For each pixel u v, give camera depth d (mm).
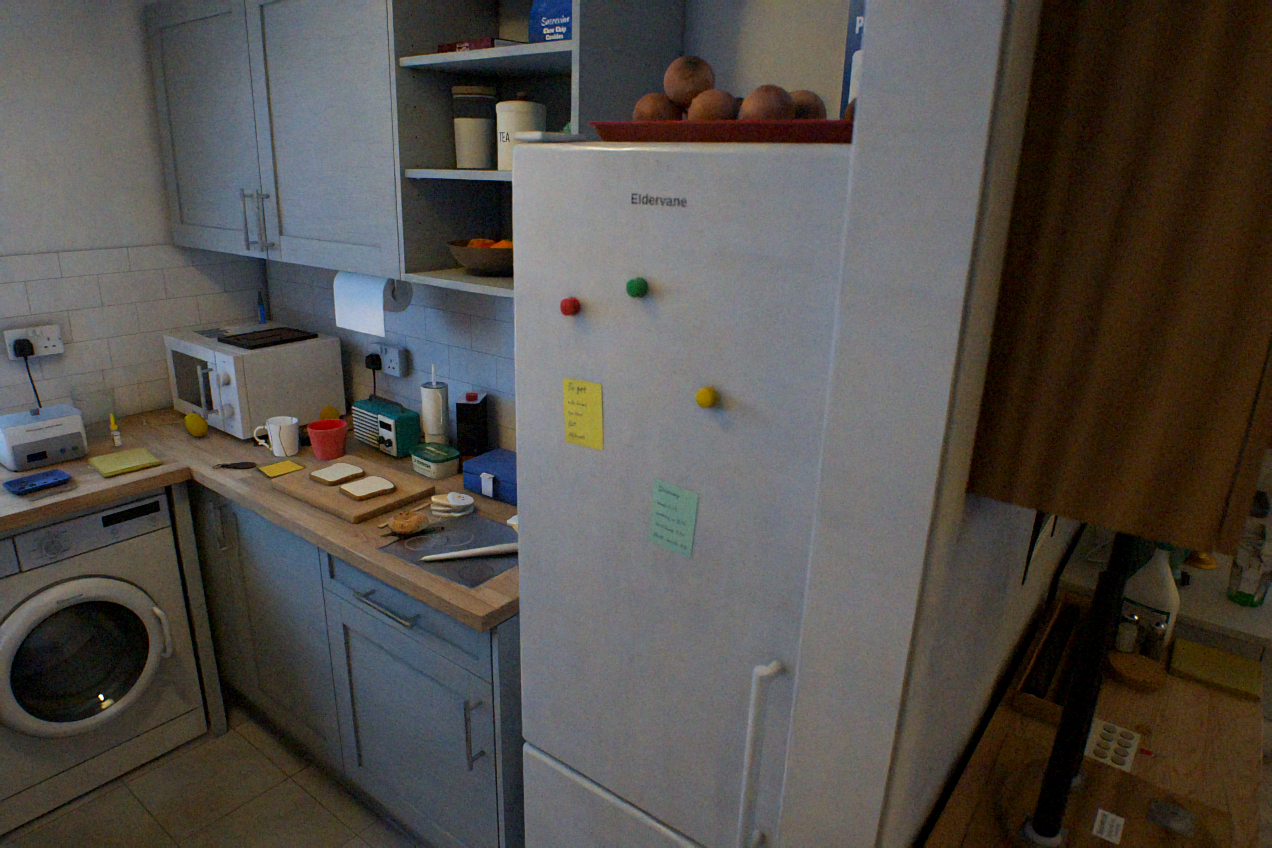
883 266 773
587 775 1403
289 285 2780
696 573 1142
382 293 2064
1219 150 682
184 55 2275
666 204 1030
